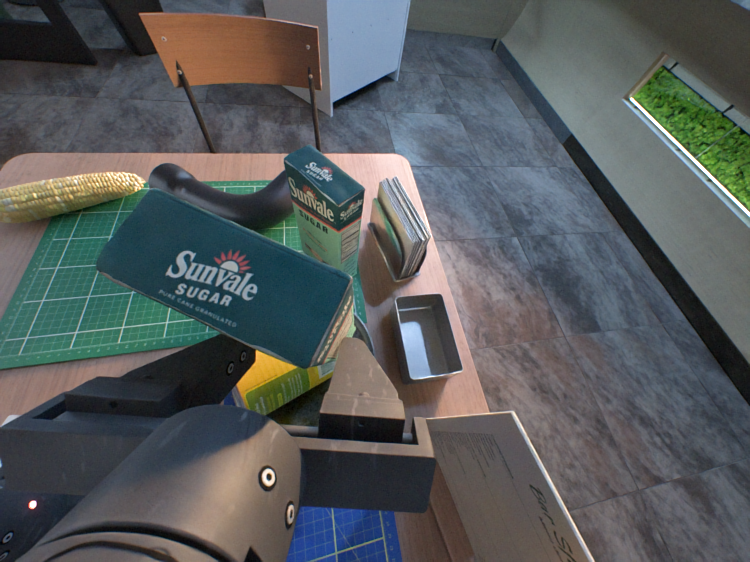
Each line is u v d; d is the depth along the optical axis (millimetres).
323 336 99
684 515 994
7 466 92
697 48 1393
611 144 1800
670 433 1132
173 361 137
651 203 1594
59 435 90
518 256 1487
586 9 1954
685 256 1450
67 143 1432
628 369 1248
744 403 1246
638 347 1313
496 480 189
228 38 699
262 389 252
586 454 1048
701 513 1005
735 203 1349
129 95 1682
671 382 1247
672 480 1049
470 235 1512
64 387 309
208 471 68
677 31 1462
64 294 354
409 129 1917
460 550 274
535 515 156
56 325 336
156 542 52
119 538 52
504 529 197
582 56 2000
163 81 1795
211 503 62
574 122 2011
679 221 1488
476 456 209
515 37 2555
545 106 2215
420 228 368
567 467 1017
